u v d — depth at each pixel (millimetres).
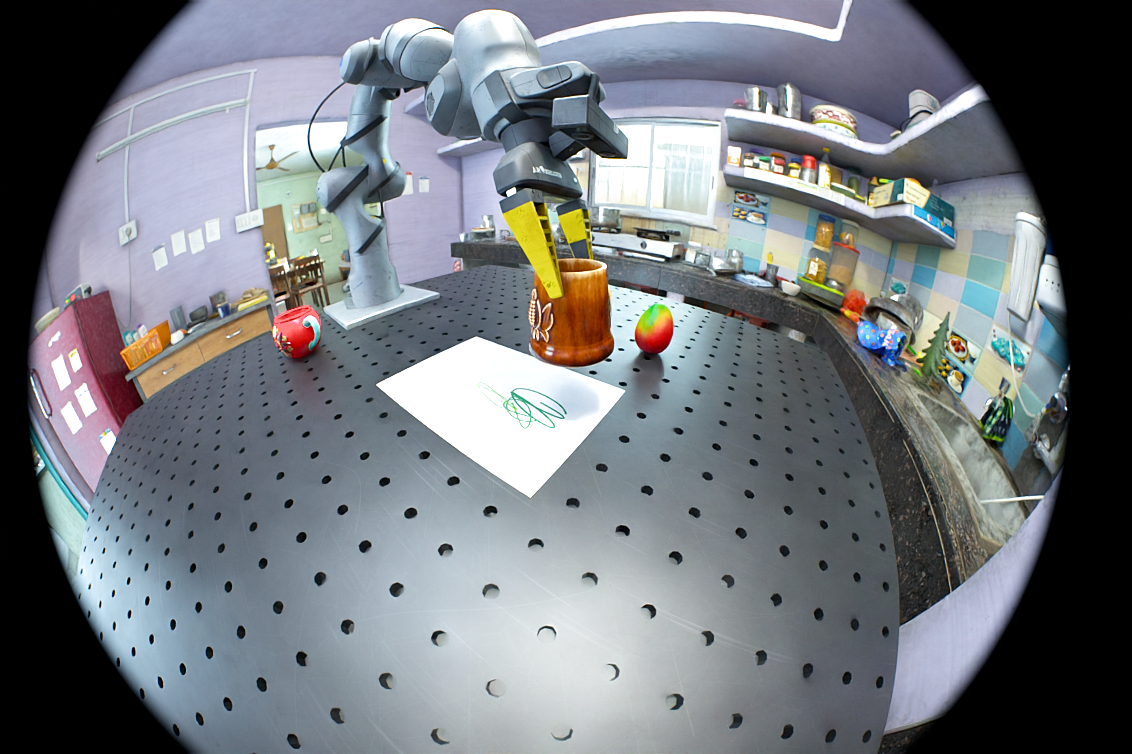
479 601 160
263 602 109
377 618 134
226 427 264
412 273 2425
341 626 121
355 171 491
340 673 90
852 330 668
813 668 76
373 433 299
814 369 470
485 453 286
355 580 155
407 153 1845
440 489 243
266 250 2346
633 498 241
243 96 524
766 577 157
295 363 437
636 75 1121
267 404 329
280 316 427
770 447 286
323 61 810
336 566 160
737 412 348
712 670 105
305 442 271
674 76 1030
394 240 2141
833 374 455
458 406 350
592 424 329
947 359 354
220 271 1021
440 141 2021
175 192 482
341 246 5016
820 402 365
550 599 164
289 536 169
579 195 287
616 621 148
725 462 273
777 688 76
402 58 232
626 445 300
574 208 285
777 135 818
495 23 140
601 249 1427
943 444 173
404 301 695
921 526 128
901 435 243
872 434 339
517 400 365
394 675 102
